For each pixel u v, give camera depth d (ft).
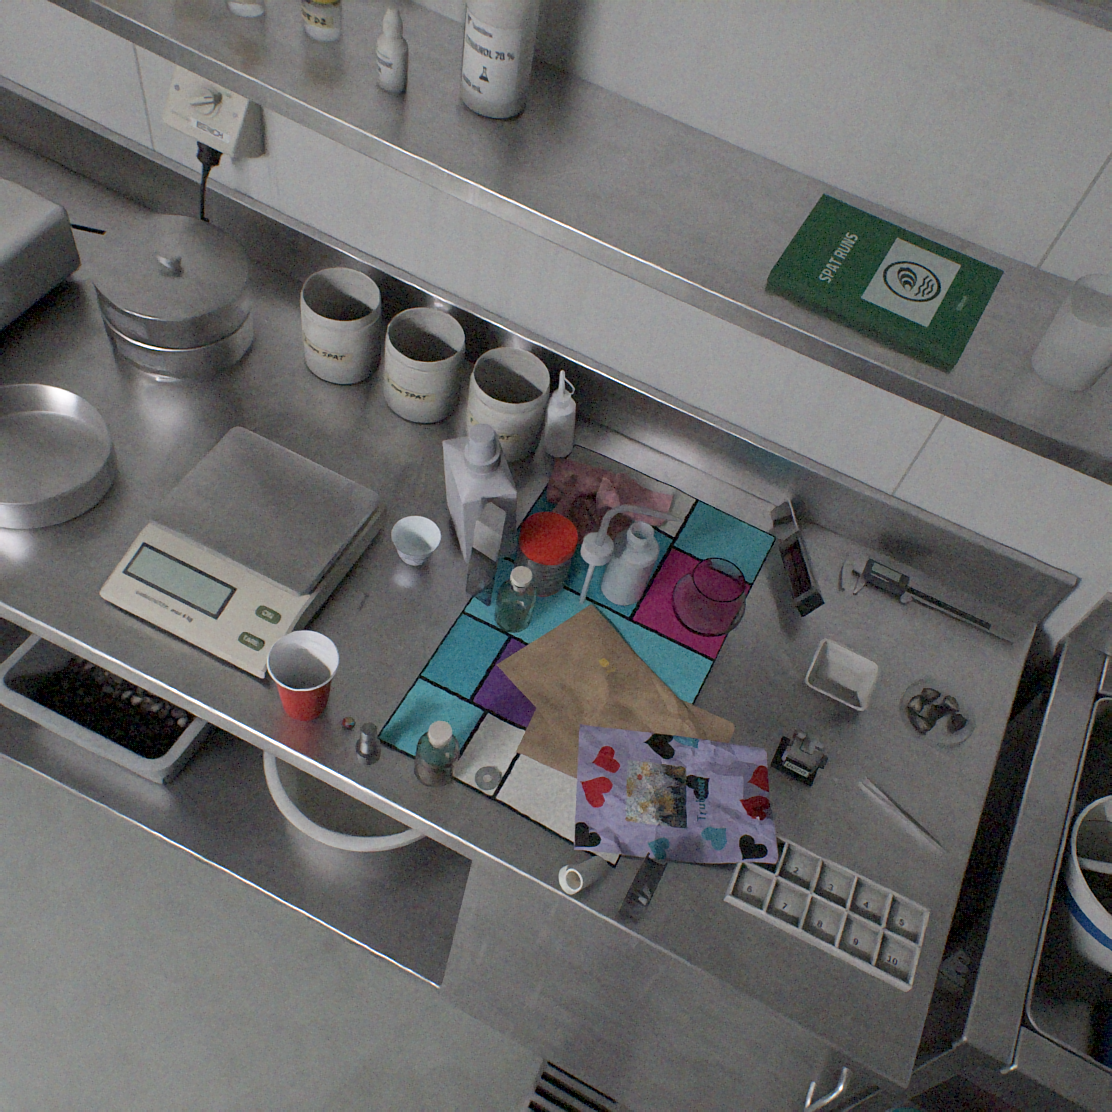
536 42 4.548
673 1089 5.799
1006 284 4.229
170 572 4.802
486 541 4.750
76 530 5.023
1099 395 3.969
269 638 4.721
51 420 5.311
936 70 3.978
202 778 6.891
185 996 6.789
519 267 5.390
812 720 5.021
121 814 6.712
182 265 5.394
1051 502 5.029
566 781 4.680
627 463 5.688
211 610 4.752
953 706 5.124
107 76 5.722
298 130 5.409
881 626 5.356
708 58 4.286
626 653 5.049
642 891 4.291
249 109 5.336
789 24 4.079
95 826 7.252
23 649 6.656
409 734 4.695
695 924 4.445
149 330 5.284
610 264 4.112
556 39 4.502
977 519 5.270
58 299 5.729
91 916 6.962
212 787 6.868
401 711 4.748
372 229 5.640
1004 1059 4.351
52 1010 6.668
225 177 5.844
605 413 5.731
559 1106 7.021
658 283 4.078
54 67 5.843
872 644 5.292
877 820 4.802
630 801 4.659
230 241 5.536
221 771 6.930
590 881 4.333
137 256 5.383
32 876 7.045
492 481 4.771
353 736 4.669
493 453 4.682
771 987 4.358
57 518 4.980
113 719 6.864
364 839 6.361
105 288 5.252
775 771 4.857
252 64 4.293
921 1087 4.958
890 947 4.499
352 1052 6.743
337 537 4.897
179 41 4.298
